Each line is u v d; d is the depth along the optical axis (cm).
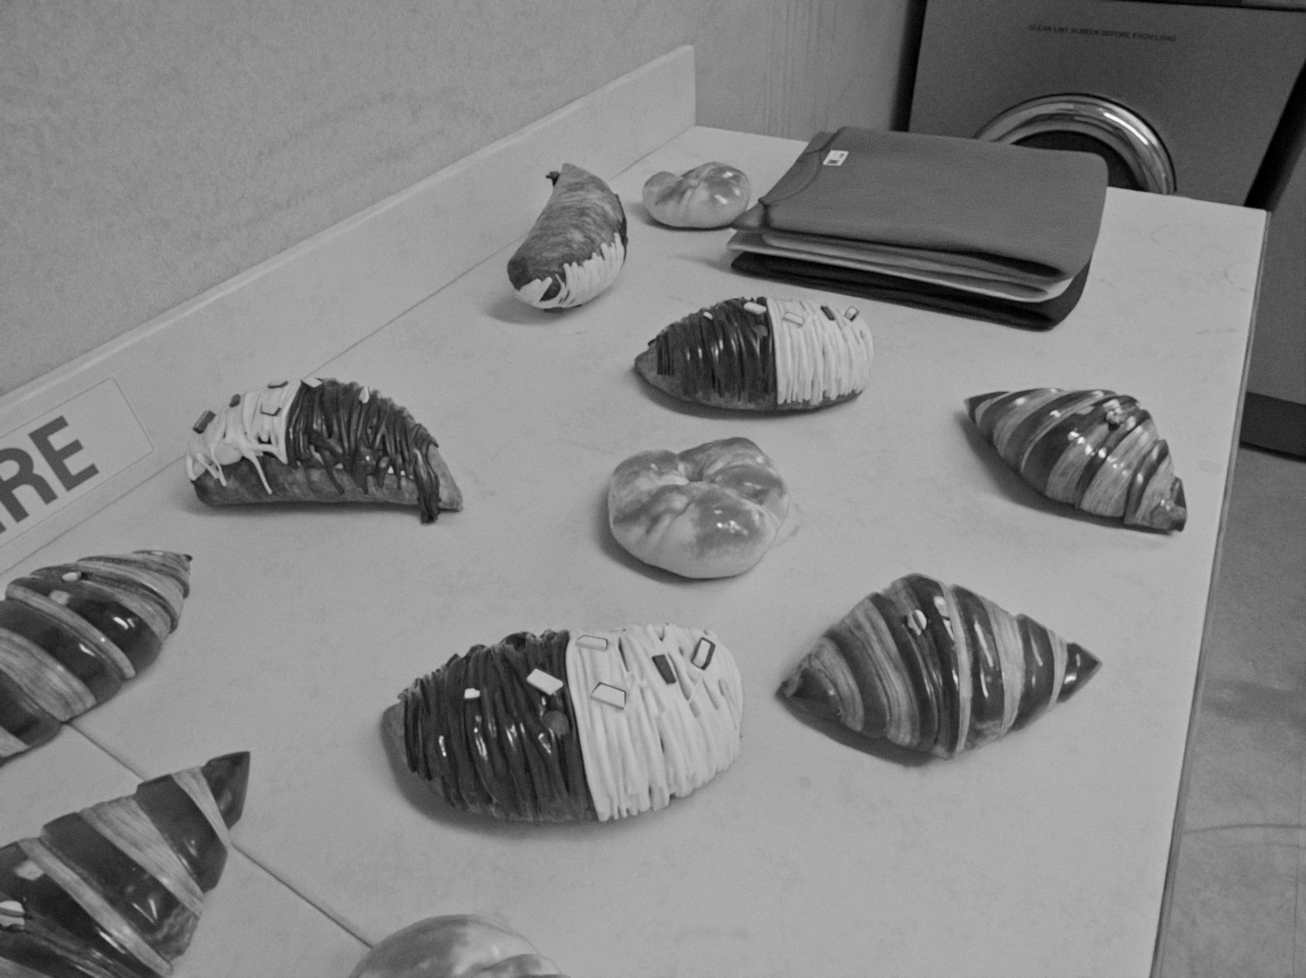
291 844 40.9
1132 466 52.7
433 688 40.4
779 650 48.2
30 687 44.2
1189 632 47.8
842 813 40.8
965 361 69.3
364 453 54.8
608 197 78.6
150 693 48.0
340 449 54.7
